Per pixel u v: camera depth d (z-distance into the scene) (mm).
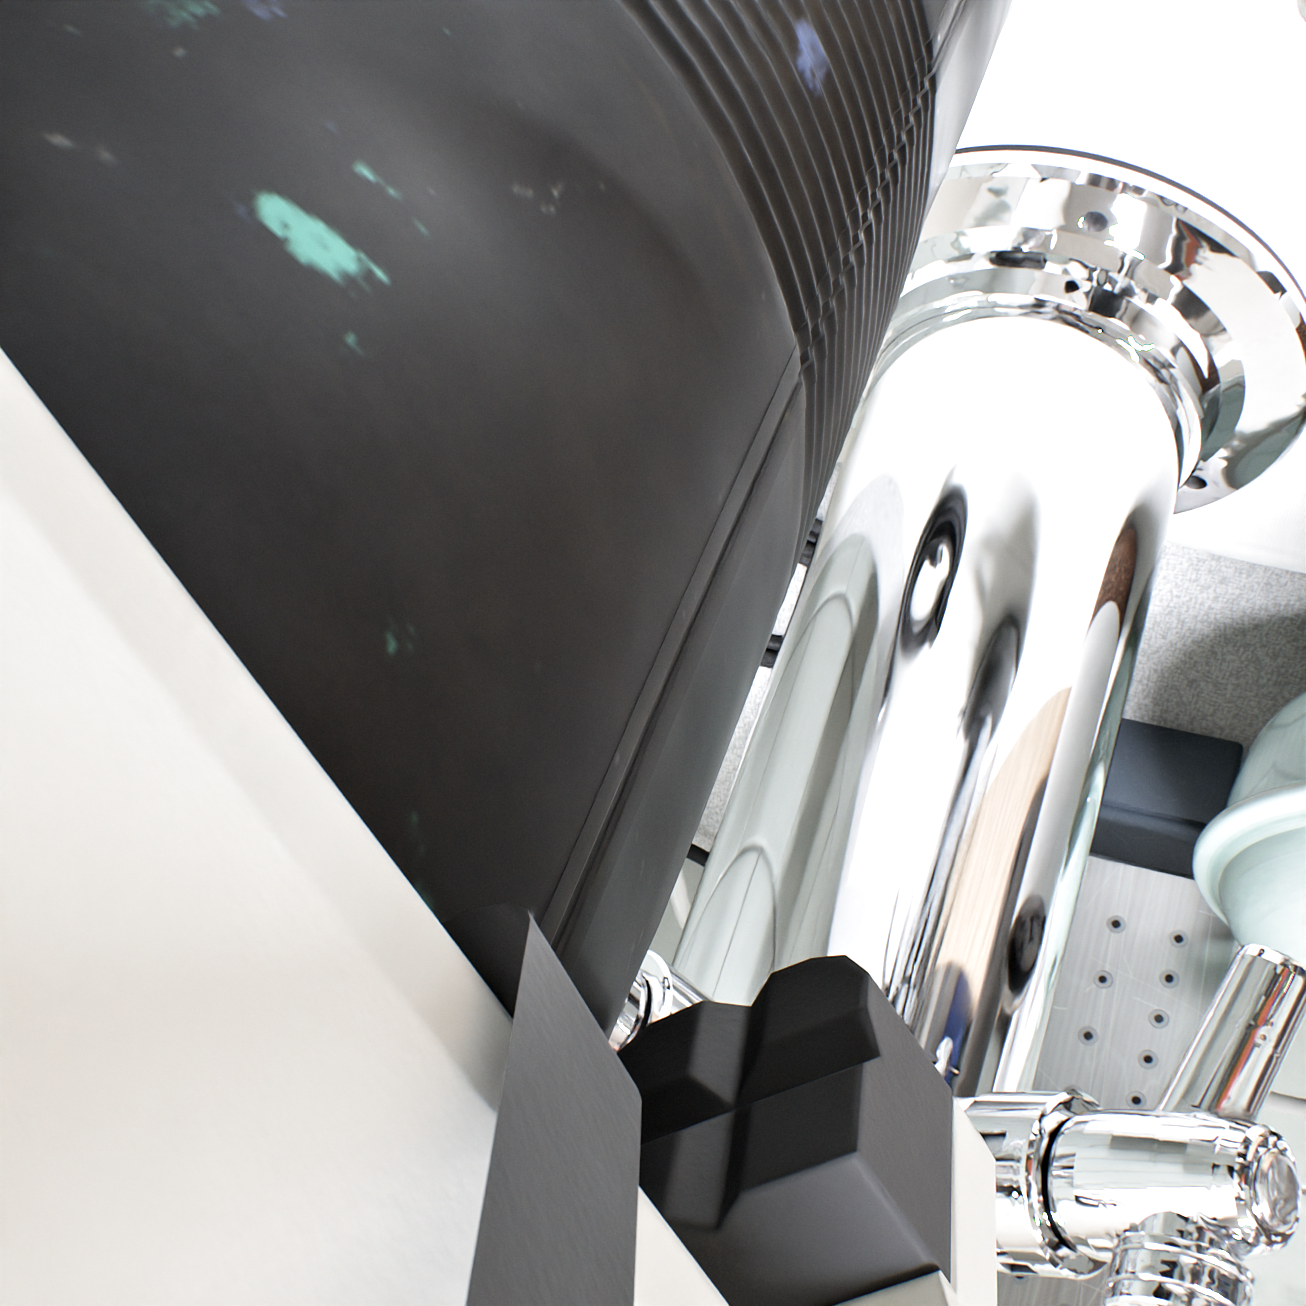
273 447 99
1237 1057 378
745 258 144
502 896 104
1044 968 438
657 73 140
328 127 113
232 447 97
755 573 145
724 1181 115
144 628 56
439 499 106
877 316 184
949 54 199
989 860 432
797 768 447
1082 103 478
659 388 129
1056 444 480
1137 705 665
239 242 104
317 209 109
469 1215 58
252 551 95
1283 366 513
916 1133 116
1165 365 500
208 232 103
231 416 98
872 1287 112
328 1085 55
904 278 198
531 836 107
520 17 131
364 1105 56
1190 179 486
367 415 104
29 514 53
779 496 149
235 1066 52
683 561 129
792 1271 112
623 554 121
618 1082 68
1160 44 459
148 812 53
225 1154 50
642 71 139
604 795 116
